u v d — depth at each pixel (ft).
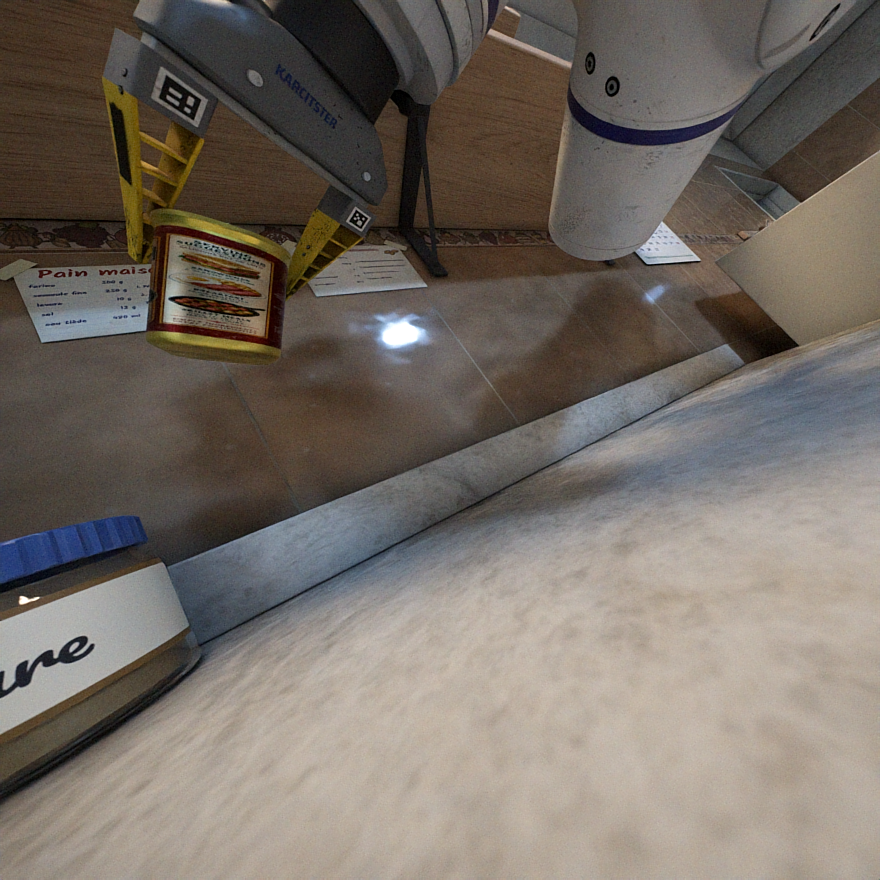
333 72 0.451
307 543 0.751
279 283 0.552
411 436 1.035
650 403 1.474
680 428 0.819
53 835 0.242
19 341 0.780
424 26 0.427
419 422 1.069
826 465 0.322
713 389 1.378
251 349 0.515
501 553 0.450
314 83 0.457
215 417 0.857
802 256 1.739
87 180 0.880
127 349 0.856
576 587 0.287
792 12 0.328
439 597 0.387
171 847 0.188
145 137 0.417
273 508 0.809
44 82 0.693
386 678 0.268
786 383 0.839
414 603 0.400
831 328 1.780
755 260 1.905
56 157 0.812
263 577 0.694
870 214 1.494
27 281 0.840
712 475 0.418
